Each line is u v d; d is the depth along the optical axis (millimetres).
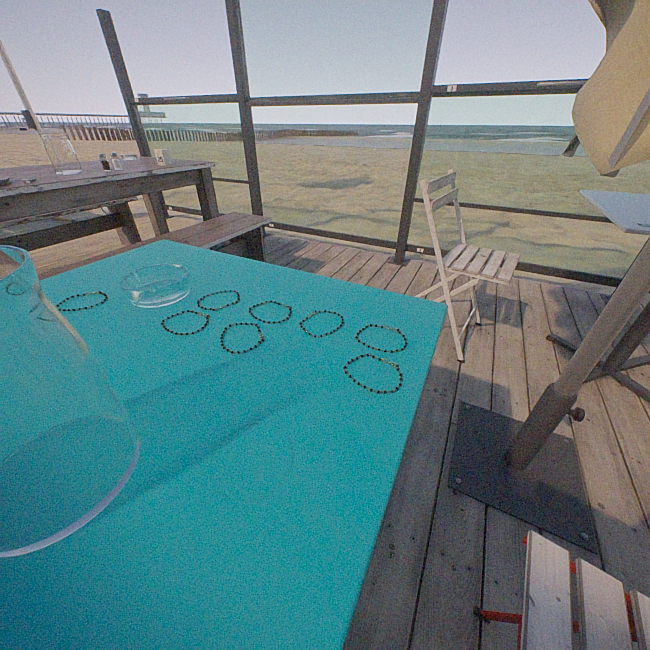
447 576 765
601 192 1293
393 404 308
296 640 167
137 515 219
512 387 1318
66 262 2462
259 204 2888
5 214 1244
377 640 670
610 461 1030
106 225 2523
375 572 771
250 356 370
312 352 377
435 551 810
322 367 354
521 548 817
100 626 171
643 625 366
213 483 239
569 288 2122
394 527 858
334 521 217
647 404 1241
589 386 1326
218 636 168
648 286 605
